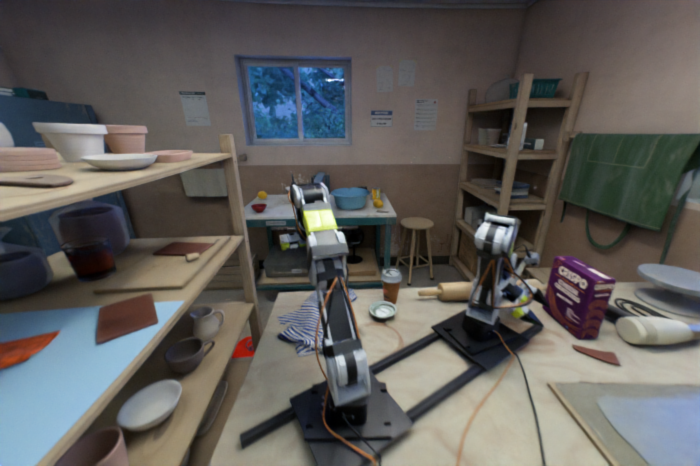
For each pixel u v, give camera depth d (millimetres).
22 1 2259
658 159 1363
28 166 561
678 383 760
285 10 2336
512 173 2022
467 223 2885
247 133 2713
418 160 2823
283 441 603
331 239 631
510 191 2068
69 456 556
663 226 1432
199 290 717
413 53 2496
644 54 1525
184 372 824
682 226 1361
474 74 2583
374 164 2811
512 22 2464
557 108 2090
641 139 1437
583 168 1746
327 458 548
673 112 1396
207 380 817
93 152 709
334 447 566
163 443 665
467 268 2886
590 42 1830
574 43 1949
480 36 2483
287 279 2426
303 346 841
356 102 2606
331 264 634
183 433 683
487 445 598
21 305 665
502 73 2595
